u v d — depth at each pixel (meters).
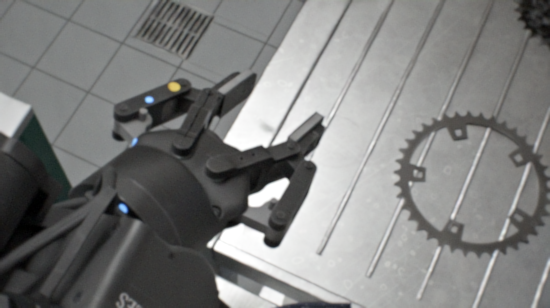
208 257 0.769
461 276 0.739
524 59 0.849
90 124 1.810
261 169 0.501
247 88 0.560
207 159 0.490
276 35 1.933
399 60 0.843
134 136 0.499
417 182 0.781
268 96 0.816
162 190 0.433
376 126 0.807
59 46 1.901
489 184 0.782
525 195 0.778
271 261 0.740
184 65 1.887
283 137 0.798
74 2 1.959
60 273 0.337
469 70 0.840
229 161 0.482
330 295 0.723
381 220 0.762
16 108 0.844
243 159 0.488
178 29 1.933
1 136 0.358
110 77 1.866
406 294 0.730
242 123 0.801
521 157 0.796
